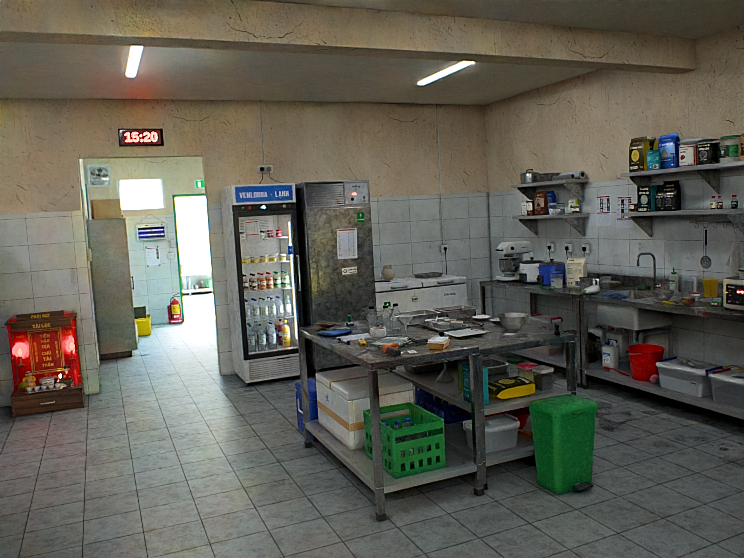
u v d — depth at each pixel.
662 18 4.436
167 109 6.384
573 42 4.560
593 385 5.645
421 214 7.579
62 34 3.288
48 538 3.329
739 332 4.911
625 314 5.186
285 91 6.340
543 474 3.619
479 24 4.246
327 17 3.832
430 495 3.630
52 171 6.011
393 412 4.001
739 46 4.695
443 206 7.689
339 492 3.737
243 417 5.285
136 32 3.418
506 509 3.404
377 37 3.967
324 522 3.374
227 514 3.524
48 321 5.842
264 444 4.616
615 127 5.910
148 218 10.432
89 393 6.264
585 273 5.886
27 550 3.207
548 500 3.479
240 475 4.066
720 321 5.060
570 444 3.527
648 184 5.574
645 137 5.334
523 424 4.118
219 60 4.977
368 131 7.251
